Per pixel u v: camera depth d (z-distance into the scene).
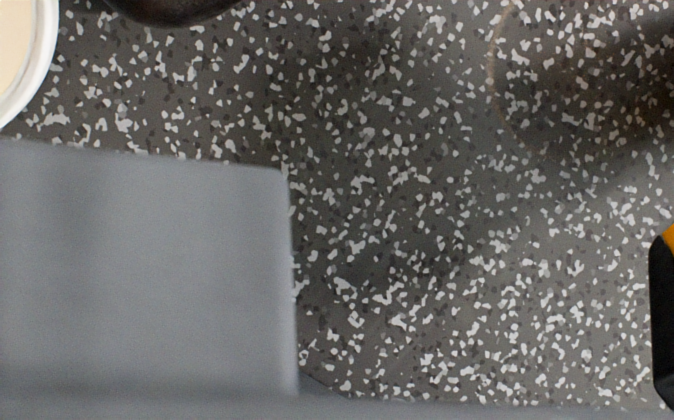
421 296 0.358
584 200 0.356
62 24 0.326
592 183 0.355
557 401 0.373
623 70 0.347
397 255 0.354
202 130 0.338
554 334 0.367
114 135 0.335
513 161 0.350
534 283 0.361
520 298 0.362
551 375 0.370
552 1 0.339
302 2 0.331
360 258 0.353
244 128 0.339
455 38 0.339
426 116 0.344
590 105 0.348
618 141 0.352
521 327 0.365
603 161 0.353
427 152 0.347
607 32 0.343
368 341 0.360
